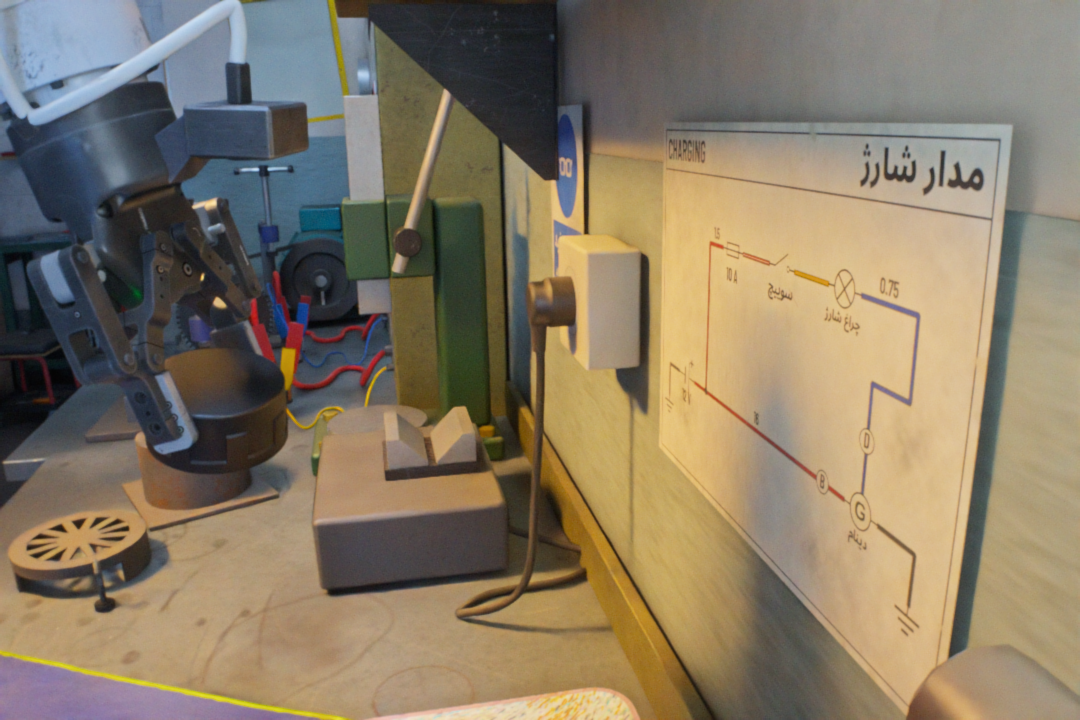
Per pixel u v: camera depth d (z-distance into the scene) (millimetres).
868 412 324
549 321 615
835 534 354
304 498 952
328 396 1376
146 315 390
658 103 550
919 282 287
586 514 787
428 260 993
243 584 773
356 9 782
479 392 1053
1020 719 97
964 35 264
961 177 261
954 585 279
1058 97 229
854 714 358
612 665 648
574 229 770
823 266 348
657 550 616
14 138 376
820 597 370
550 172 823
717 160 446
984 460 268
